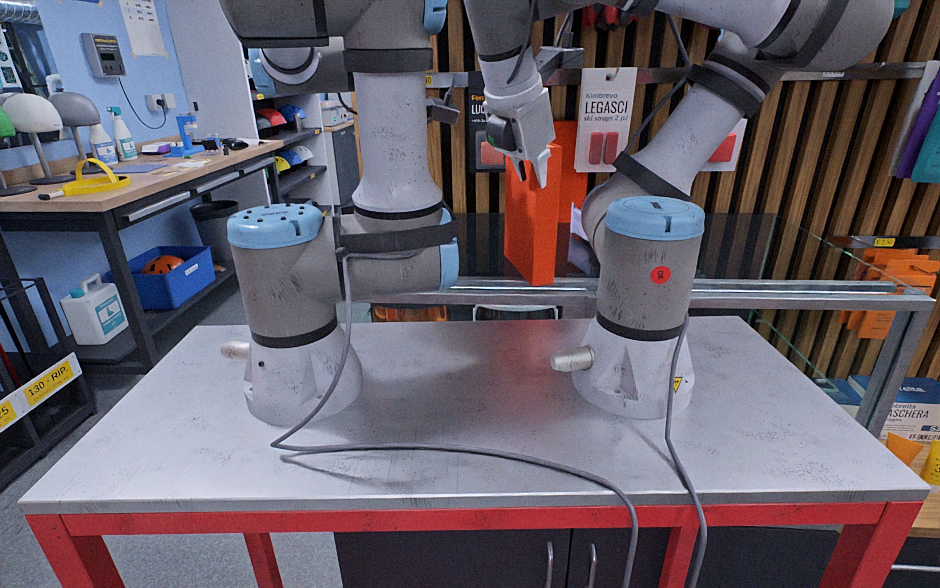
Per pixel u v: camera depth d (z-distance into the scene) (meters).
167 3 2.958
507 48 0.532
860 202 1.113
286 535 1.508
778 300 0.717
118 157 2.593
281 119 3.799
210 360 0.618
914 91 0.995
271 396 0.492
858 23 0.389
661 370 0.486
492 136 0.609
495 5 0.502
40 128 1.953
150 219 2.868
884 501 0.421
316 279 0.465
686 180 0.546
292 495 0.418
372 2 0.382
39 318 2.181
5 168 2.023
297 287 0.464
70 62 2.322
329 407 0.509
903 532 0.433
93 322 2.153
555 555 0.973
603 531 0.936
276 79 0.554
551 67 0.605
